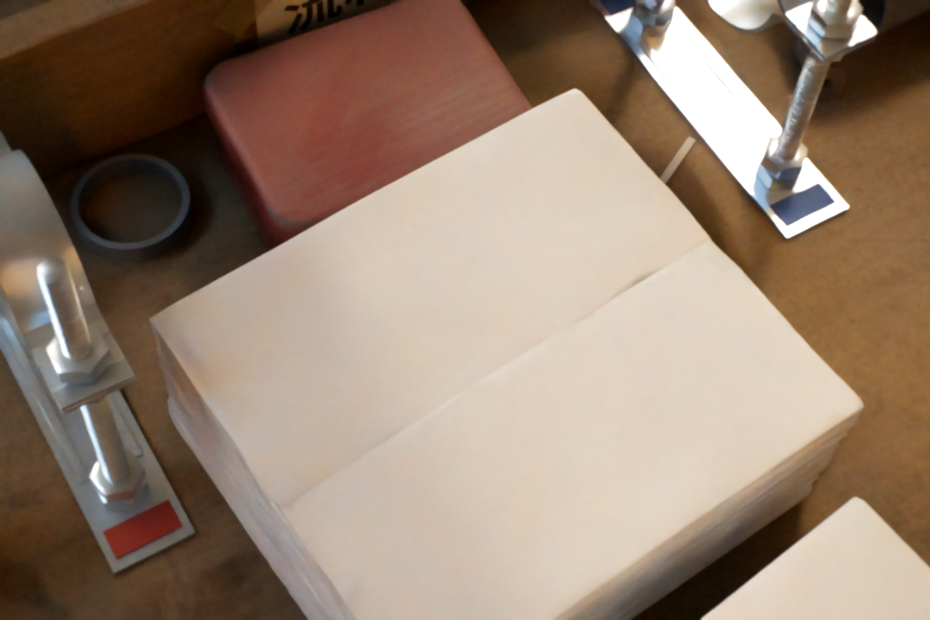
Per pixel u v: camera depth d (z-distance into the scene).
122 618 0.556
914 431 0.610
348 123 0.615
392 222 0.552
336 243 0.546
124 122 0.652
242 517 0.565
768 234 0.656
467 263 0.545
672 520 0.500
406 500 0.500
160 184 0.656
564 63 0.701
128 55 0.622
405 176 0.561
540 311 0.539
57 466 0.586
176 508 0.577
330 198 0.596
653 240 0.556
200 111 0.672
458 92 0.626
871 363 0.625
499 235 0.552
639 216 0.560
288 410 0.513
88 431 0.592
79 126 0.639
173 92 0.654
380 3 0.678
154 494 0.579
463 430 0.513
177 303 0.530
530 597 0.485
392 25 0.643
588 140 0.575
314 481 0.502
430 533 0.495
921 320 0.637
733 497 0.508
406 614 0.481
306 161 0.605
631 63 0.702
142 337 0.617
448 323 0.533
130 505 0.571
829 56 0.582
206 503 0.581
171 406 0.580
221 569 0.567
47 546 0.569
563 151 0.572
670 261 0.554
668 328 0.538
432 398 0.519
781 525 0.586
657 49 0.704
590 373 0.527
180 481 0.585
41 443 0.591
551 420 0.517
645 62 0.700
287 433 0.509
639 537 0.497
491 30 0.709
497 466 0.508
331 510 0.497
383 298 0.537
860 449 0.604
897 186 0.672
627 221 0.558
